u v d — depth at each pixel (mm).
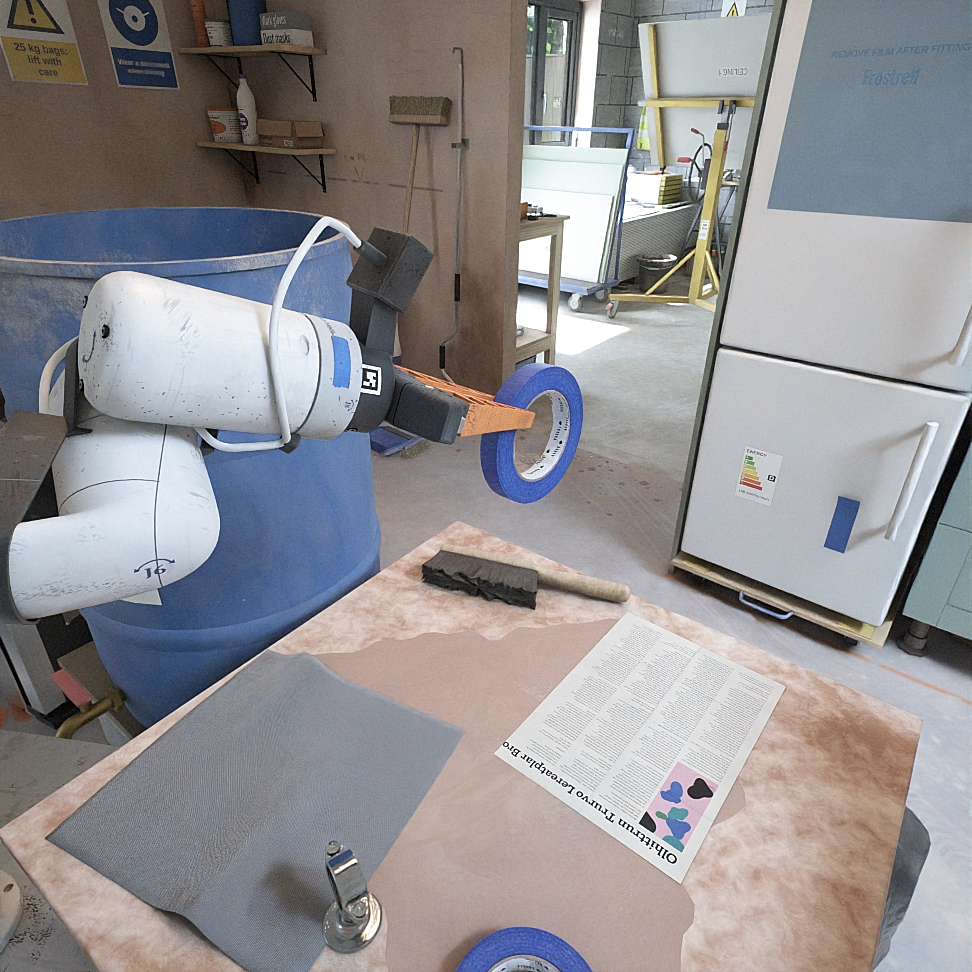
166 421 350
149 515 335
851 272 1469
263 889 584
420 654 838
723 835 637
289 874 597
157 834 631
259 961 540
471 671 813
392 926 563
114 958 544
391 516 2442
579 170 4936
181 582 881
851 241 1448
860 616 1746
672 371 3863
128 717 1109
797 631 1929
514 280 2933
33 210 3051
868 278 1453
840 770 702
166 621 913
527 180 5216
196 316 333
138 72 3203
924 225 1362
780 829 644
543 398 3476
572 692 786
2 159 2915
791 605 1875
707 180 4361
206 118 3503
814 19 1352
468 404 436
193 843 623
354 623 888
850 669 1802
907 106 1311
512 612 911
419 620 894
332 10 2927
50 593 330
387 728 737
